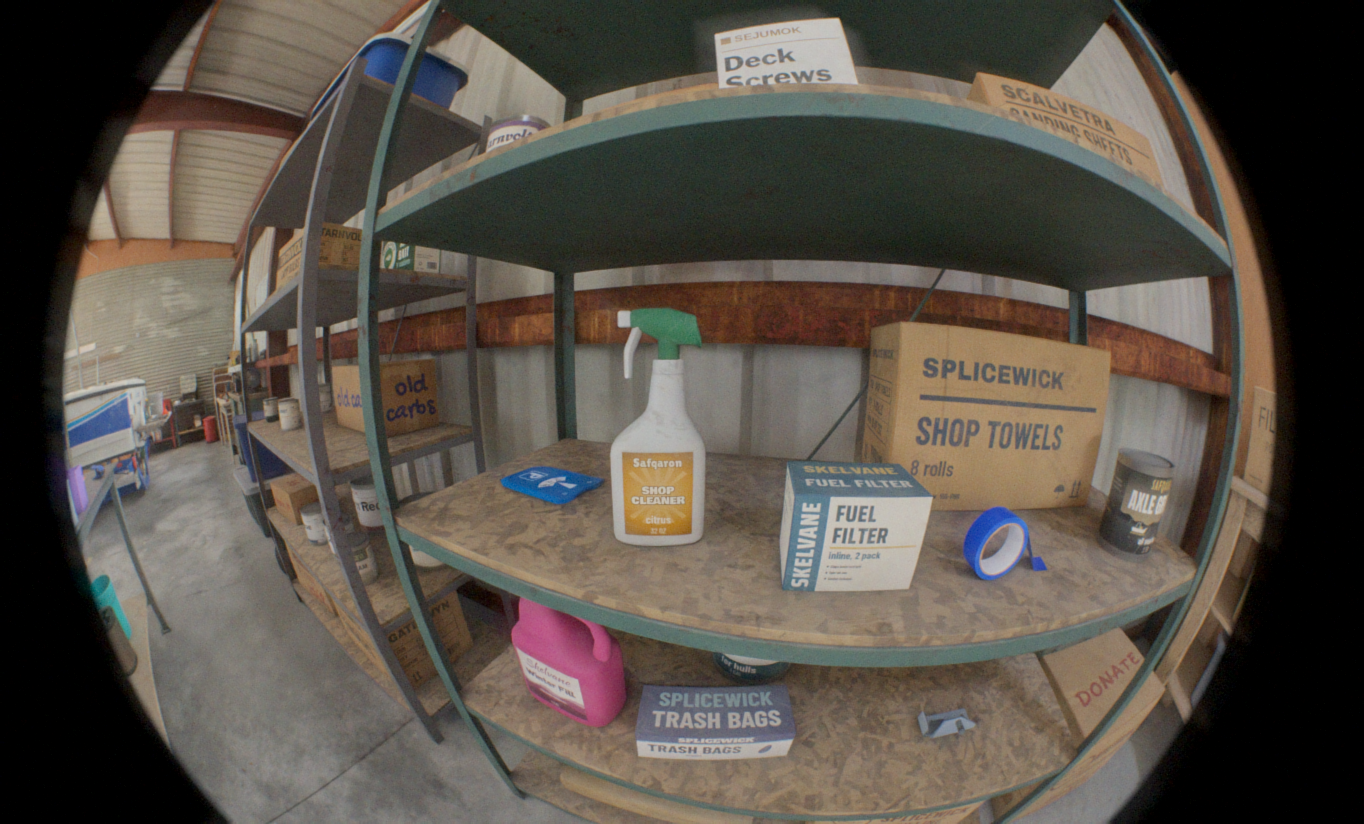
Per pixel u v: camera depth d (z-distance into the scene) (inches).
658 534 15.95
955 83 23.54
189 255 90.17
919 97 6.64
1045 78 10.87
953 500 17.00
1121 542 7.83
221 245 119.67
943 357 16.27
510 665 24.14
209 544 41.14
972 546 11.09
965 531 14.80
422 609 18.90
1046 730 9.19
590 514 19.33
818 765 14.97
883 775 12.73
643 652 27.20
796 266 34.64
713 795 13.82
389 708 29.21
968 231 13.89
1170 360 12.97
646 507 15.73
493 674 22.79
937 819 10.62
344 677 30.81
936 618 9.52
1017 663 17.15
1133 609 4.90
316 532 34.29
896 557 11.43
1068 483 14.01
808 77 11.42
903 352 16.98
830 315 27.09
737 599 12.31
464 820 17.27
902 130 7.41
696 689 20.12
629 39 20.61
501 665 23.95
